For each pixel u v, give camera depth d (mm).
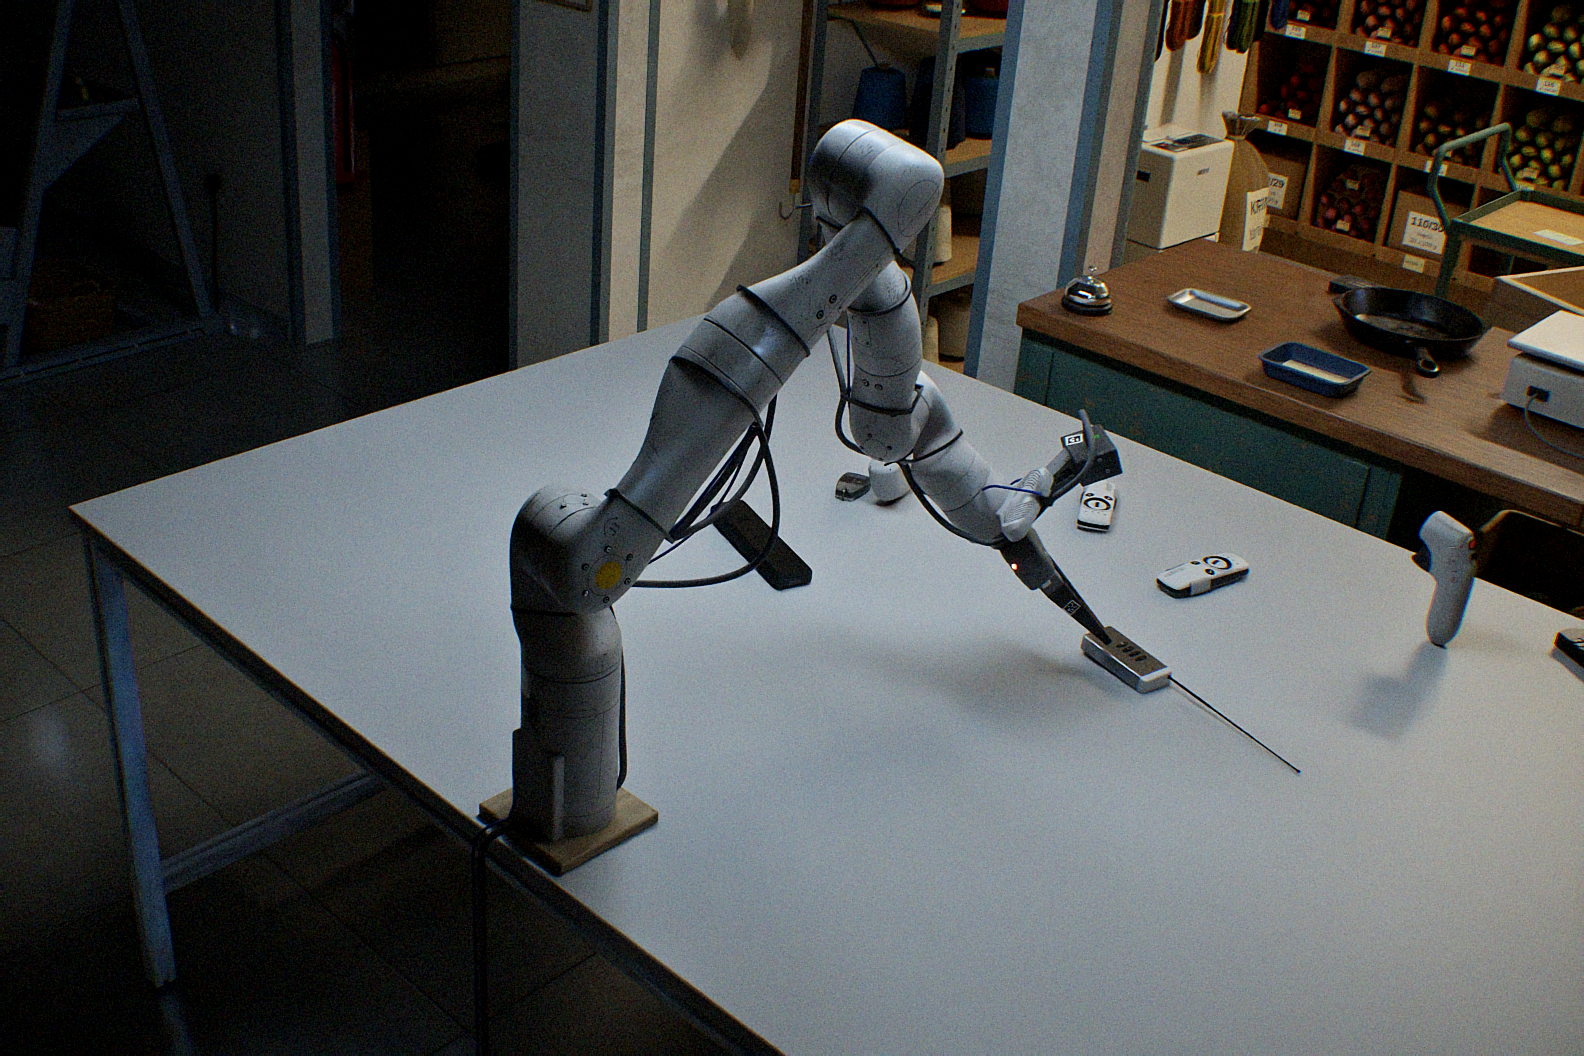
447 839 2836
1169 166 5060
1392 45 5563
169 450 4112
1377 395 2487
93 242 5481
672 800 1638
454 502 2177
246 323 4902
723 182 4147
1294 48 6152
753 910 1499
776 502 1534
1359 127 5774
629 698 1794
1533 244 3774
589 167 3657
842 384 1705
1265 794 1701
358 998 2484
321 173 4607
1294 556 2182
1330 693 1883
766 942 1462
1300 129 5887
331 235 4705
